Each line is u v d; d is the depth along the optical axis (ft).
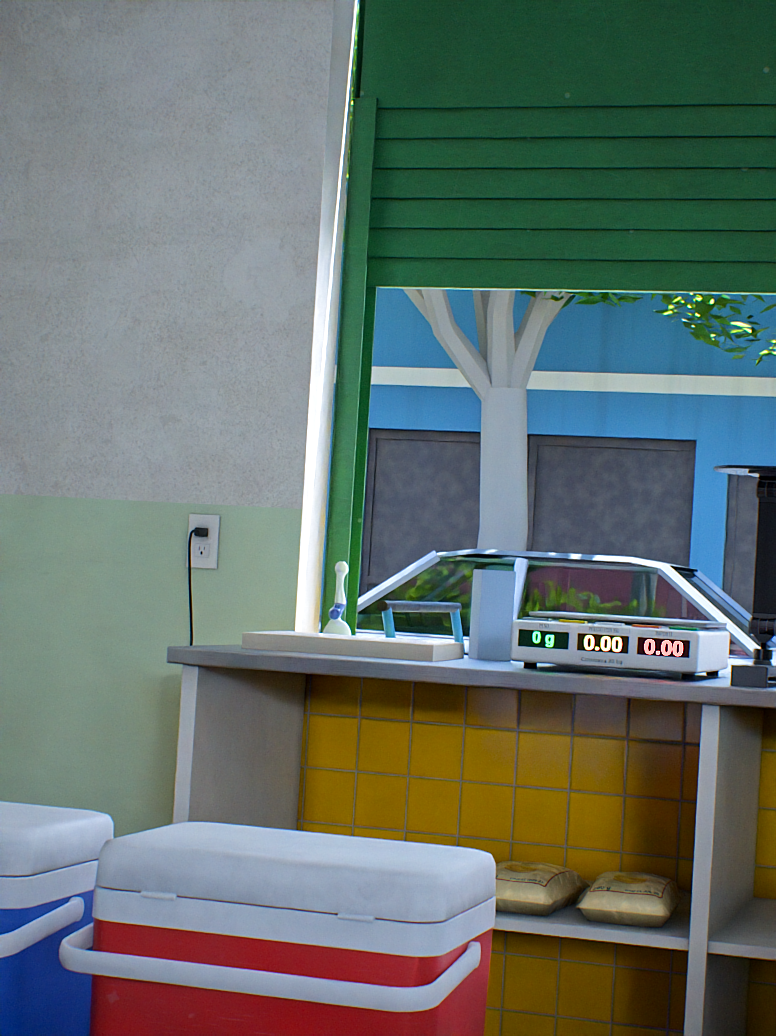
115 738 14.787
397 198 15.077
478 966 7.818
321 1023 7.344
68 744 14.893
